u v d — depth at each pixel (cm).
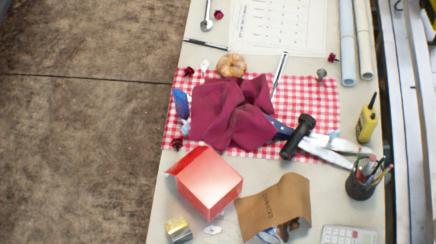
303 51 153.2
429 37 158.8
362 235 121.1
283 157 130.4
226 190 120.0
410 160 135.5
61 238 216.5
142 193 227.7
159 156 237.2
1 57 271.8
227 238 123.7
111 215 222.3
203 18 161.0
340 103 143.4
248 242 123.1
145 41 273.5
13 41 277.7
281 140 137.4
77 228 219.1
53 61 268.5
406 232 125.3
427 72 119.2
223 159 123.9
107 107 252.0
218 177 121.5
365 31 152.0
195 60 152.3
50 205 224.9
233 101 136.1
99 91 257.1
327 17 160.5
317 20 159.6
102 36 276.4
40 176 232.6
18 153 239.3
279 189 124.1
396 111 144.6
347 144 134.5
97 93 256.5
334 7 162.9
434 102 114.5
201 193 119.5
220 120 135.6
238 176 121.8
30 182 231.0
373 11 242.2
